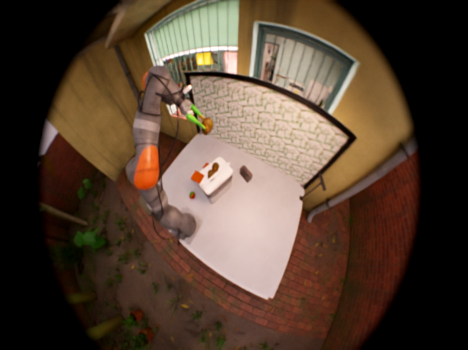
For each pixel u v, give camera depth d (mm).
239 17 379
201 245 982
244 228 1057
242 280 842
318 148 785
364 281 662
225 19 465
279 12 254
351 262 1157
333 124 549
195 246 975
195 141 1567
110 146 1668
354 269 1003
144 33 553
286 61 1958
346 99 421
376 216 907
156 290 1186
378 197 946
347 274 1112
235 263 914
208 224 1072
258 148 1279
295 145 939
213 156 1434
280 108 765
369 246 872
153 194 486
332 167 921
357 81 271
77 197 1602
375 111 272
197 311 1122
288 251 939
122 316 789
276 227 1052
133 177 343
